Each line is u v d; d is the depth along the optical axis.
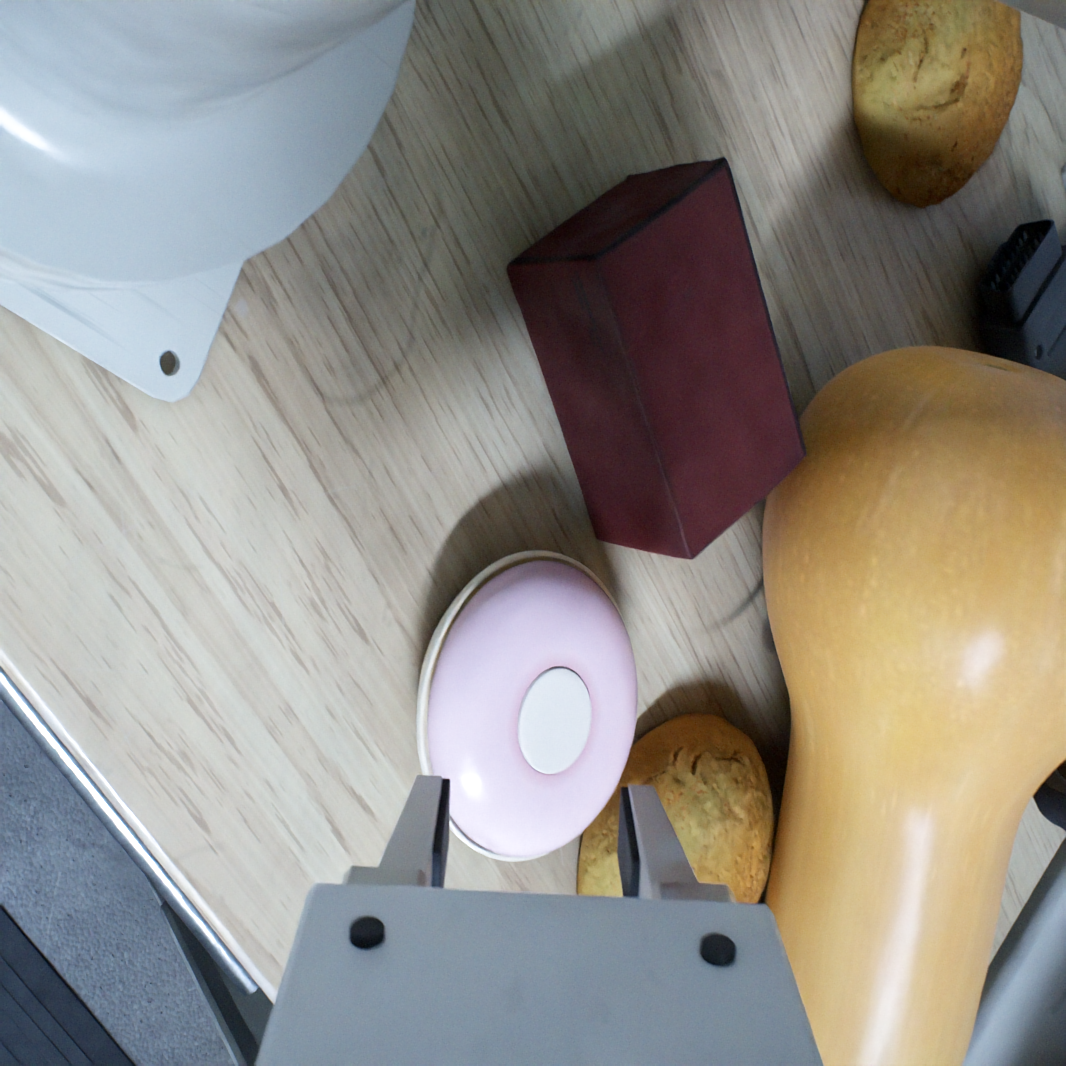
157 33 0.150
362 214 0.322
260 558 0.317
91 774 0.302
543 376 0.353
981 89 0.399
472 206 0.339
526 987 0.187
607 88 0.358
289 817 0.329
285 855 0.330
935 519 0.314
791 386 0.407
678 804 0.369
